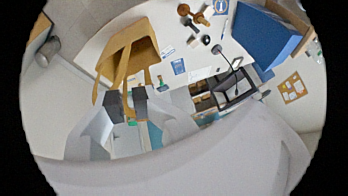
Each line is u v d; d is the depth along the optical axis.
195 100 1.950
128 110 0.198
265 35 0.175
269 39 0.165
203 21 0.168
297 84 0.579
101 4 0.396
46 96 0.295
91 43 0.237
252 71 1.745
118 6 0.505
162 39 0.359
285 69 0.851
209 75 0.759
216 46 0.442
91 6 0.351
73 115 0.668
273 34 0.136
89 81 1.104
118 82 0.106
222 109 1.169
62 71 0.569
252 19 0.192
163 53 0.433
